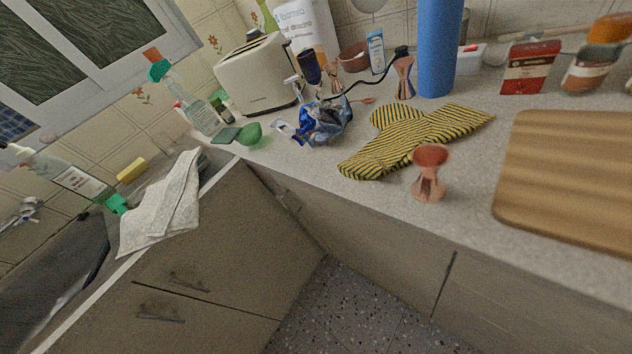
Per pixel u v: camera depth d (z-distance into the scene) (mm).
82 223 699
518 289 268
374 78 604
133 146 821
